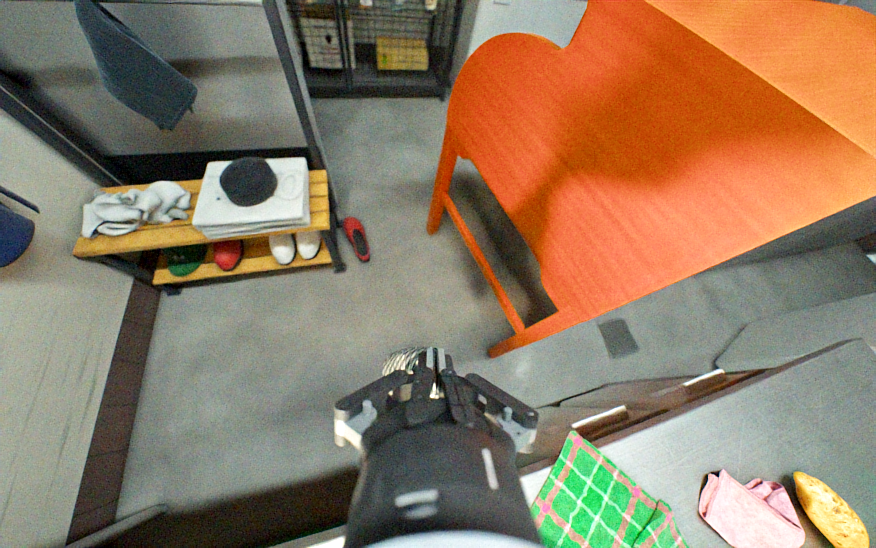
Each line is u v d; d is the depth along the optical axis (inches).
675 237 16.05
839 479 16.34
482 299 56.42
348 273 54.79
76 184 34.70
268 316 48.57
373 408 6.54
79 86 30.74
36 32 25.76
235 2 24.01
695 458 15.81
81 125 34.60
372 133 75.00
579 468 14.60
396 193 66.13
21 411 25.98
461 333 52.47
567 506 13.70
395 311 52.61
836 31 19.47
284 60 29.22
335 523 36.45
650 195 16.63
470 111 31.48
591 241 21.96
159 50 29.57
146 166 42.17
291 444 40.26
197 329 45.65
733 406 17.71
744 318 64.23
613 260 20.60
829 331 43.55
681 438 16.26
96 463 32.23
